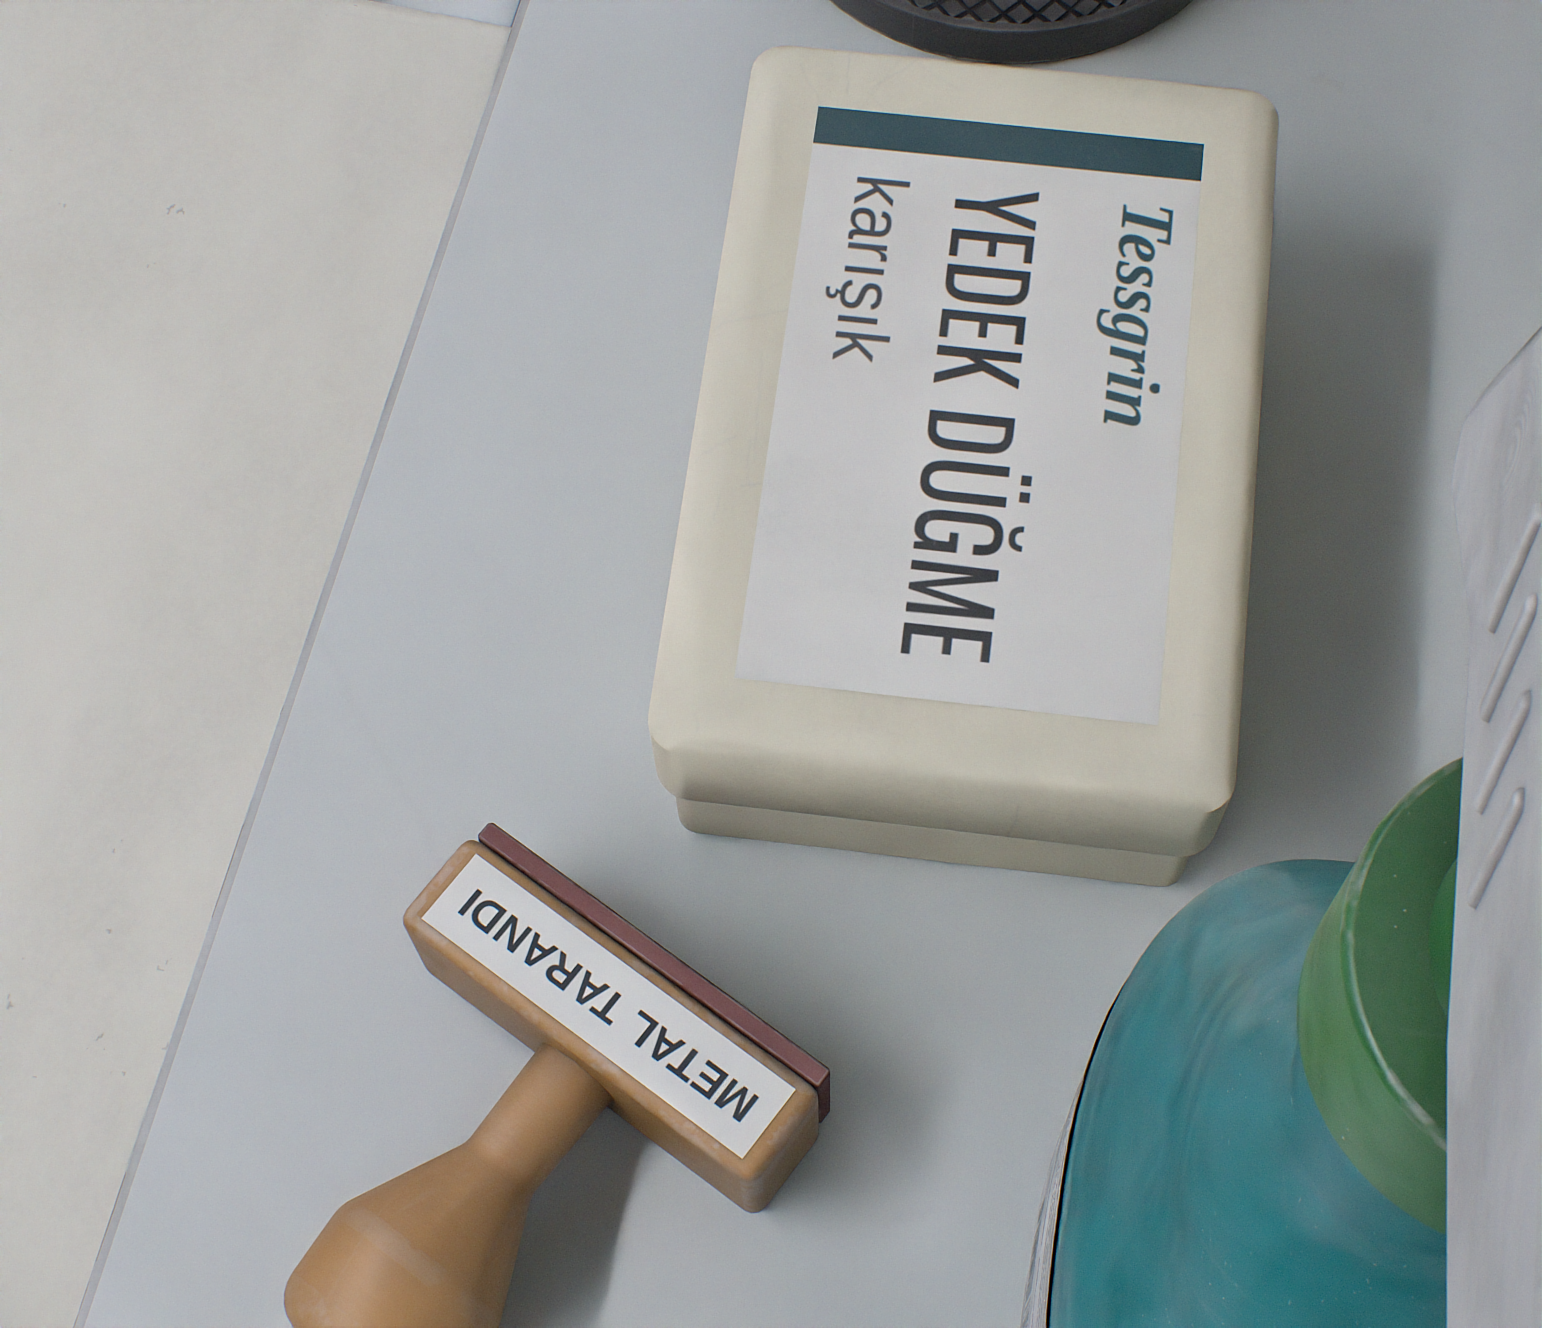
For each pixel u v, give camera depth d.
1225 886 0.274
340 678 0.381
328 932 0.366
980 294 0.359
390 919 0.367
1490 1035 0.146
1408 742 0.375
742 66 0.422
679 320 0.403
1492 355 0.399
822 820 0.357
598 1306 0.346
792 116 0.370
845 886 0.368
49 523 0.559
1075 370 0.354
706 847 0.370
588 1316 0.345
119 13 0.610
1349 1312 0.217
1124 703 0.335
